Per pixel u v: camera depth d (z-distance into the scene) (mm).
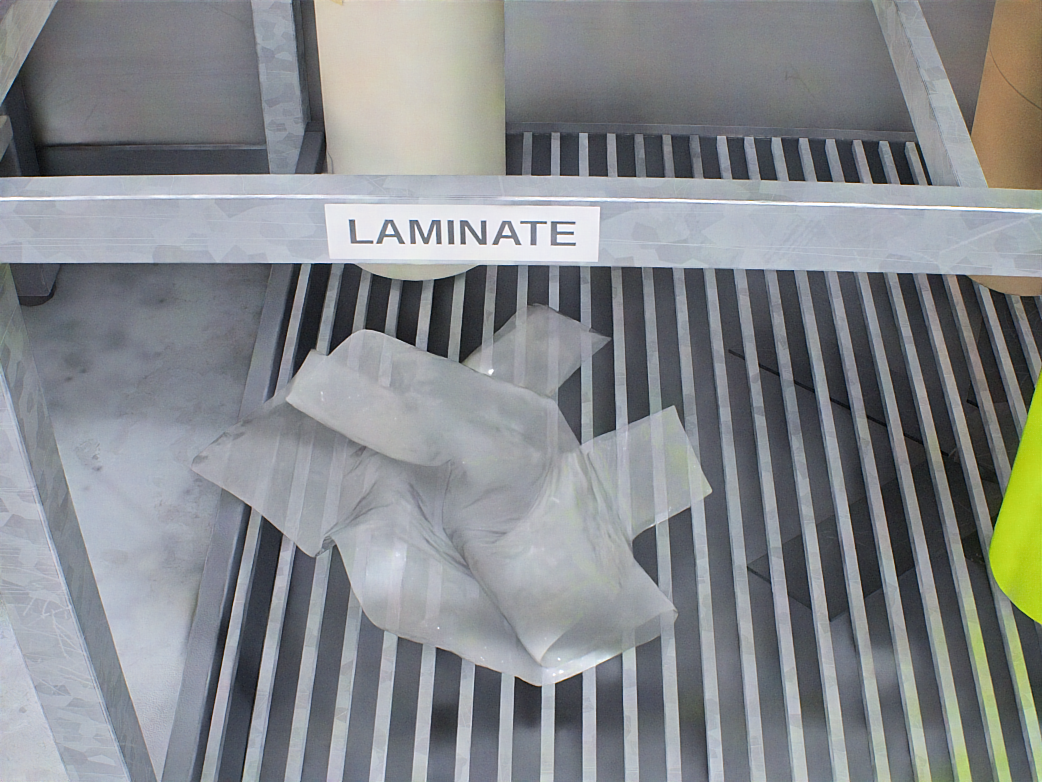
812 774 841
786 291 1155
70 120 1179
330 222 459
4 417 517
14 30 552
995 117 921
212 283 1222
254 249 467
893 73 1132
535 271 1173
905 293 1153
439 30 872
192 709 749
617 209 454
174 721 743
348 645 779
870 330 959
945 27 1103
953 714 742
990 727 736
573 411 1060
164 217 459
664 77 1143
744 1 1097
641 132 1123
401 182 458
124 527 1029
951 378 925
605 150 1132
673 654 774
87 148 1191
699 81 1144
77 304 1205
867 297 983
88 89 1159
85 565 602
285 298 985
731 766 846
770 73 1137
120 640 957
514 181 458
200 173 1204
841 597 853
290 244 465
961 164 471
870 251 461
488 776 844
